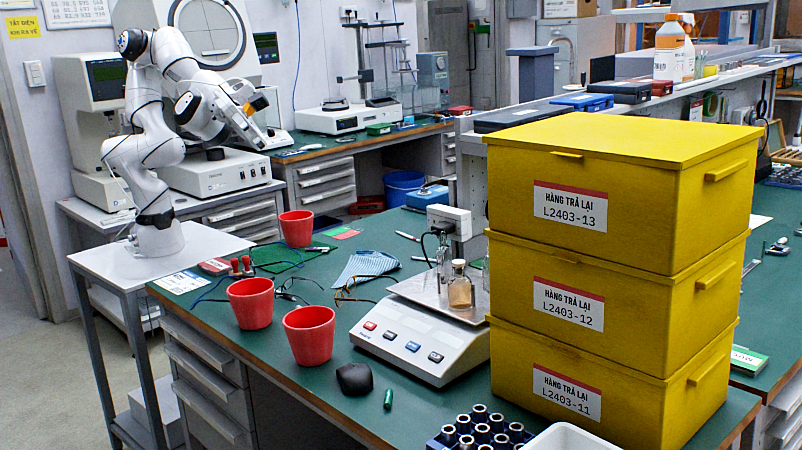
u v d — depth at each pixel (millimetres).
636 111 2140
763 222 2000
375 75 4642
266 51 3381
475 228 1689
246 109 1756
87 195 3230
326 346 1344
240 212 3271
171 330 1739
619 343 977
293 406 1679
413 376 1292
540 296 1068
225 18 3146
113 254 2150
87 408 2695
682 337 950
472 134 1550
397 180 4473
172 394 2293
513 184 1050
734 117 2667
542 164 997
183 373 1863
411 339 1329
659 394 953
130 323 1902
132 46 1990
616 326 973
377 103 4128
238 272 1835
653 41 7216
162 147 2015
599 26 5680
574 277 1008
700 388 1048
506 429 1110
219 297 1718
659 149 898
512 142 1025
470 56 7202
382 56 4653
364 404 1211
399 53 4616
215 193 3194
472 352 1273
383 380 1285
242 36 3192
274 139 3682
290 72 4167
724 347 1092
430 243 2068
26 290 3898
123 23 3242
